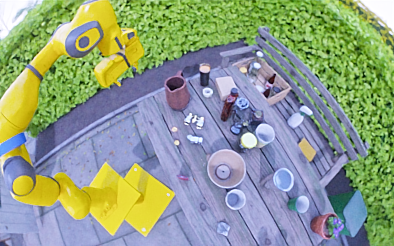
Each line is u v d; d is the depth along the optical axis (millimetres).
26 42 564
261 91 1160
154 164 1455
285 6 1115
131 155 1479
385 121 730
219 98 854
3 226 482
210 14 1486
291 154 745
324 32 933
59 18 673
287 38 1419
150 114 809
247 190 679
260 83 1277
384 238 731
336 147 933
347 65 883
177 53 1885
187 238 1220
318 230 526
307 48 1262
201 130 781
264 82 1285
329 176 813
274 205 652
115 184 832
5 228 498
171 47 1739
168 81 692
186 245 1195
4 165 148
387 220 779
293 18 1166
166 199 1329
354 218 698
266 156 738
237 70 945
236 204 630
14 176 170
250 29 1776
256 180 695
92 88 1598
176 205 1325
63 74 1135
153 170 1434
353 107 1023
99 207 673
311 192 671
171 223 1264
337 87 1137
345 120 774
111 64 382
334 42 907
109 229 732
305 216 626
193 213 639
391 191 755
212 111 822
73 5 660
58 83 1192
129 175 1394
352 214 711
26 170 207
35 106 220
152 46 1635
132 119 1627
